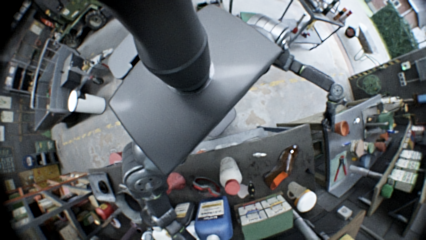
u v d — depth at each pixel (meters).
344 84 1.536
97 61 0.995
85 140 1.410
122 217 0.536
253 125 1.469
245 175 0.573
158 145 0.137
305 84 1.514
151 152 0.136
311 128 0.812
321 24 1.614
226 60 0.144
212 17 0.148
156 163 0.135
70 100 0.851
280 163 0.530
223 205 0.473
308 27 1.219
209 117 0.139
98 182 0.526
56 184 0.518
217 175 0.571
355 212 0.301
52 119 0.742
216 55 0.144
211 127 0.140
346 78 1.546
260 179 0.572
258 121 1.473
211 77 0.140
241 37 0.146
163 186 0.225
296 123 1.019
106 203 0.522
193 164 0.573
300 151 0.583
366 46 1.120
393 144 0.452
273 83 1.504
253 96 1.490
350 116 0.632
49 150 1.083
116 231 0.503
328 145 0.622
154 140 0.137
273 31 0.178
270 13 1.586
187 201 0.550
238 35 0.146
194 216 0.554
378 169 0.420
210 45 0.145
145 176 0.163
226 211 0.431
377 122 0.509
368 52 1.138
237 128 1.464
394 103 0.429
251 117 1.474
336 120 0.628
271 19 0.181
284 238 0.424
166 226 0.290
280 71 1.517
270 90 1.498
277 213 0.399
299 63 0.409
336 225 0.318
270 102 1.489
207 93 0.141
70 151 1.379
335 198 0.513
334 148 0.616
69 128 1.409
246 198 0.565
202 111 0.140
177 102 0.140
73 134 1.406
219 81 0.142
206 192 0.565
